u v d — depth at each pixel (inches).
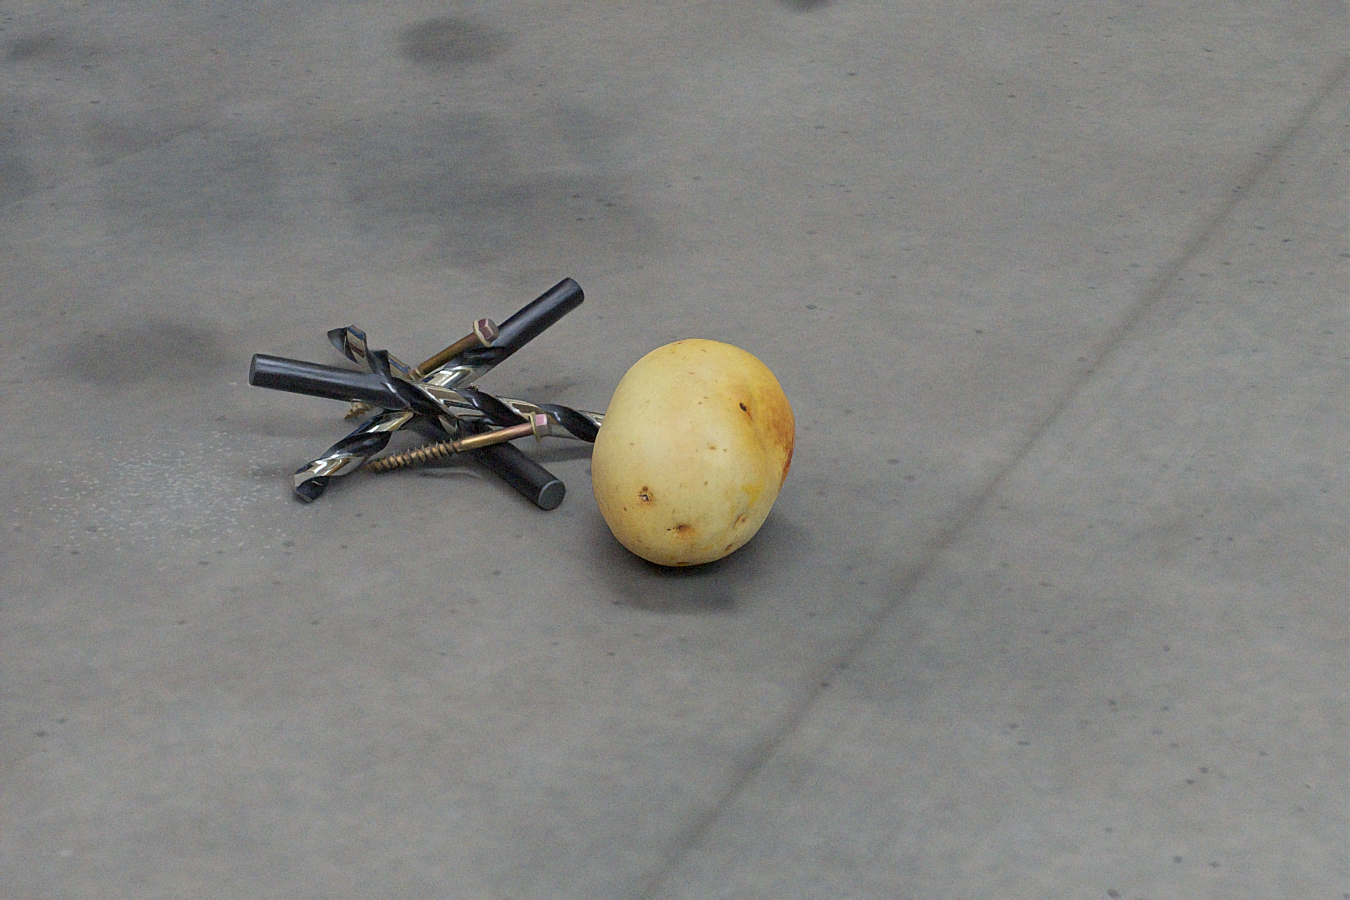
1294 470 43.22
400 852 34.17
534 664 37.92
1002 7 61.48
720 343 40.26
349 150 53.49
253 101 55.58
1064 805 35.35
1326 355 46.76
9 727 36.30
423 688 37.34
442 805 35.04
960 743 36.51
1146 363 46.34
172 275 48.42
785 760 36.08
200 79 56.56
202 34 58.82
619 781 35.58
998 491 42.42
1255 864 34.36
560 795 35.29
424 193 51.78
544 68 57.55
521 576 39.92
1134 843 34.68
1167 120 55.86
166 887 33.44
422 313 47.34
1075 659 38.35
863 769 35.94
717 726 36.72
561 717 36.82
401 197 51.59
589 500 41.88
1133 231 51.04
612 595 39.52
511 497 41.90
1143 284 49.05
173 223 50.33
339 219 50.66
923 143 54.49
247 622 38.67
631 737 36.45
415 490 42.02
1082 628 39.05
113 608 38.90
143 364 45.44
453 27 59.54
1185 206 52.10
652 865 34.06
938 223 51.14
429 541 40.71
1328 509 42.18
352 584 39.62
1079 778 35.88
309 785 35.34
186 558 40.13
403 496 41.85
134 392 44.57
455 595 39.42
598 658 38.09
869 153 53.98
